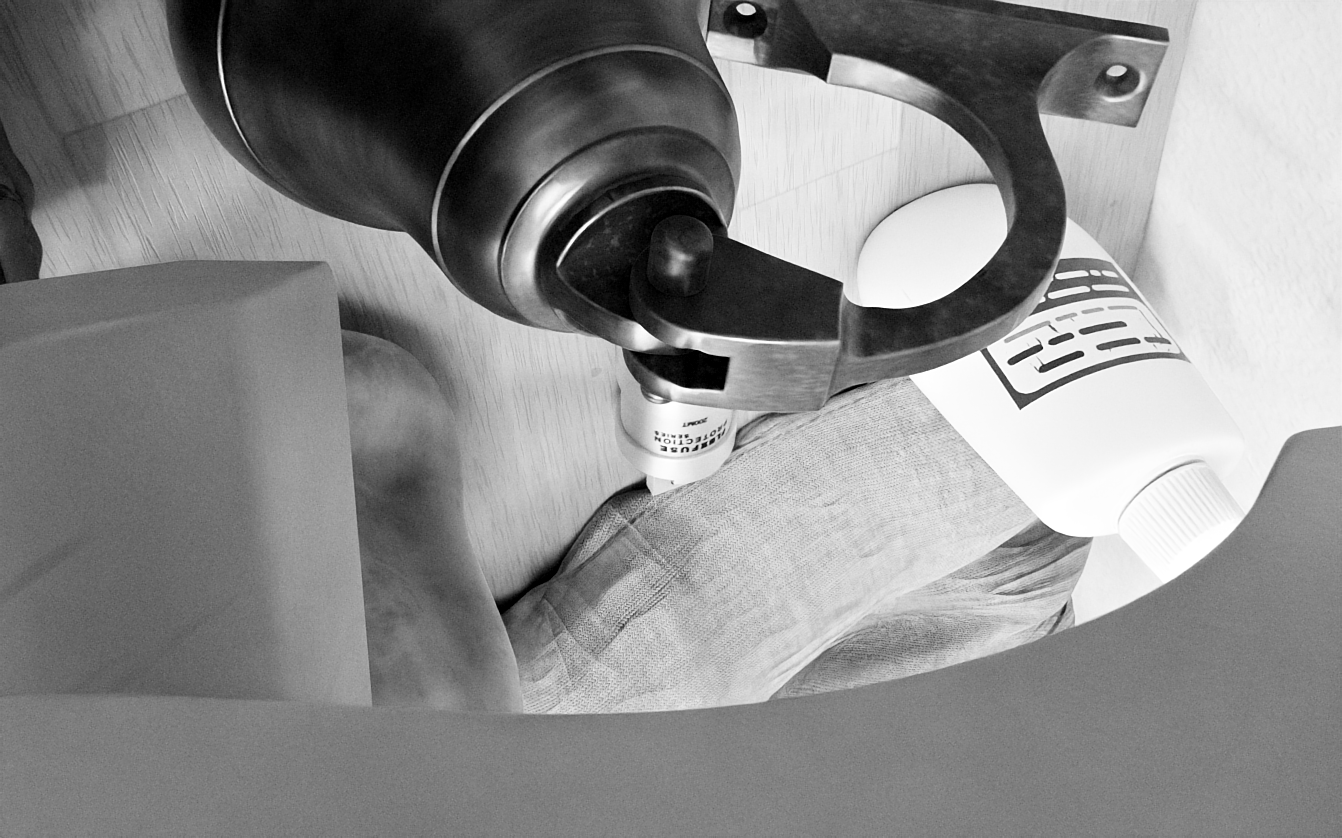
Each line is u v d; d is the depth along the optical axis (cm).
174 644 10.5
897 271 38.4
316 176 28.2
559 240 24.0
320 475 12.7
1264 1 37.8
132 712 5.4
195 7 26.4
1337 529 7.0
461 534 32.9
